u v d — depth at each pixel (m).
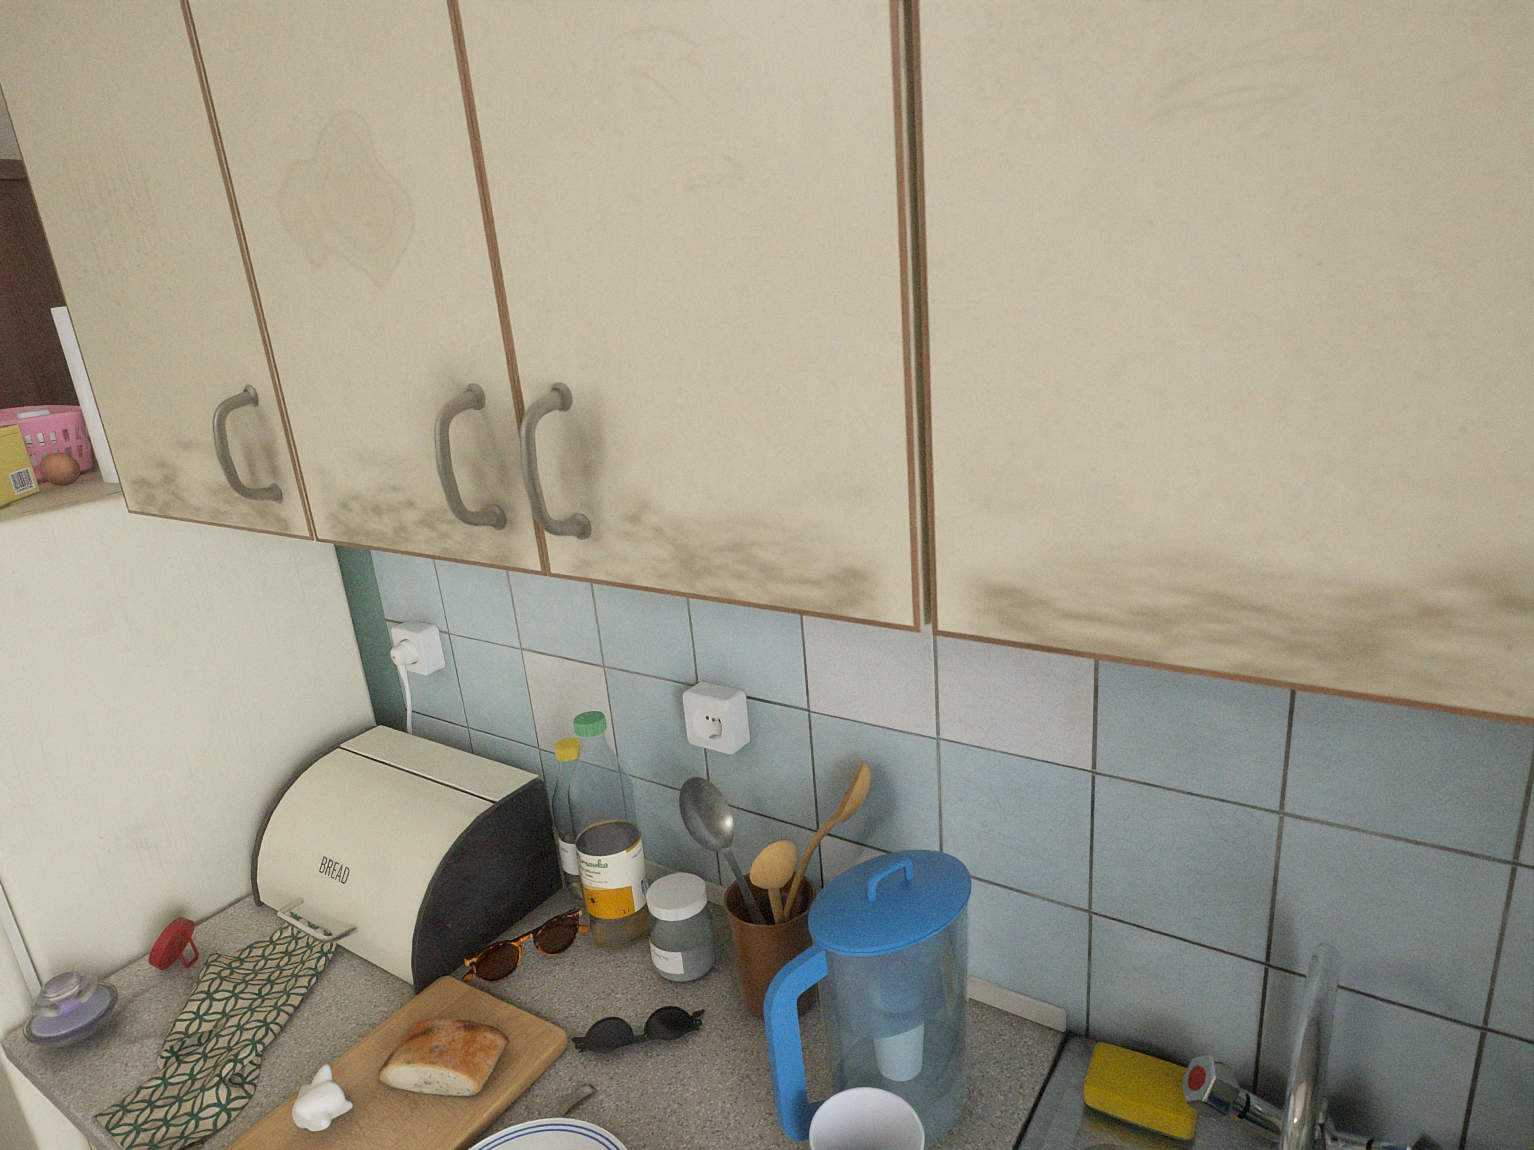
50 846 1.140
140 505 1.125
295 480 0.916
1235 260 0.423
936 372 0.518
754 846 1.153
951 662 0.920
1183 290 0.438
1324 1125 0.789
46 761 1.127
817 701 1.028
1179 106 0.417
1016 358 0.491
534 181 0.635
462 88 0.645
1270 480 0.442
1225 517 0.458
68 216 1.008
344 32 0.693
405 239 0.724
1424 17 0.364
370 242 0.748
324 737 1.421
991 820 0.949
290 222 0.797
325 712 1.418
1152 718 0.824
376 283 0.759
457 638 1.369
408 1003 1.071
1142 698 0.823
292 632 1.362
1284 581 0.452
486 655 1.342
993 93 0.458
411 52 0.662
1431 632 0.424
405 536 0.843
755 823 1.140
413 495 0.818
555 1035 1.007
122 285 0.989
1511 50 0.353
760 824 1.136
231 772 1.311
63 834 1.150
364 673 1.470
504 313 0.692
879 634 0.957
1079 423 0.483
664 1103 0.934
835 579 0.596
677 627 1.113
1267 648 0.465
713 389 0.605
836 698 1.013
